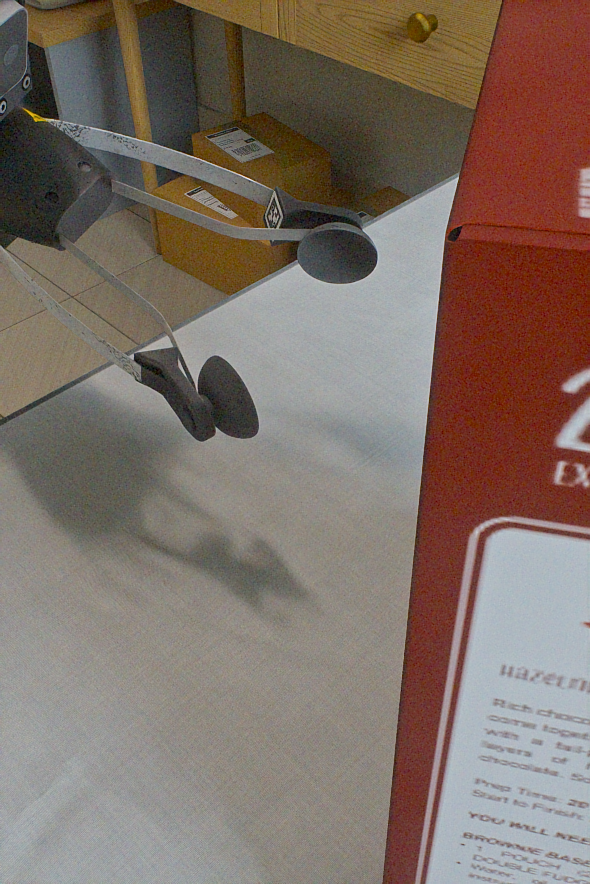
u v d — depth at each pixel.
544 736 0.164
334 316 0.571
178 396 0.388
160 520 0.449
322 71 1.839
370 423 0.497
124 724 0.369
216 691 0.379
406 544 0.433
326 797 0.344
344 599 0.411
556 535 0.128
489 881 0.210
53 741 0.364
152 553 0.434
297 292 0.592
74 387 0.527
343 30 1.212
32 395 1.684
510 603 0.141
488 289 0.104
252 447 0.486
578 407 0.112
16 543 0.441
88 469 0.477
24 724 0.370
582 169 0.110
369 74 1.749
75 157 0.435
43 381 1.714
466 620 0.146
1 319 1.865
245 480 0.468
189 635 0.399
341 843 0.331
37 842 0.335
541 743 0.165
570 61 0.135
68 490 0.466
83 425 0.503
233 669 0.386
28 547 0.439
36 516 0.454
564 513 0.125
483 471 0.123
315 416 0.503
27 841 0.336
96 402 0.517
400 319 0.567
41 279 1.970
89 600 0.415
